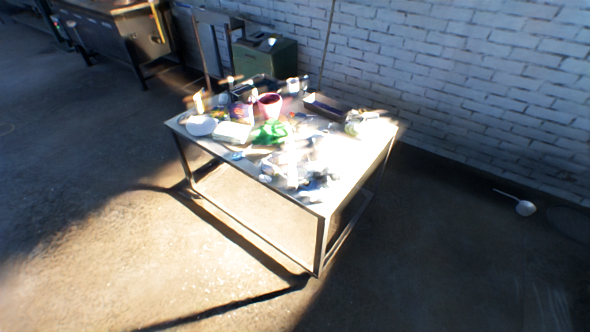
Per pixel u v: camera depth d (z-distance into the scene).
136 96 3.162
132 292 1.594
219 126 1.525
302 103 1.821
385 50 2.237
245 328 1.474
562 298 1.626
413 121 2.479
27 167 2.302
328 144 1.474
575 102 1.794
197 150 2.507
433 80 2.177
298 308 1.552
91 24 2.991
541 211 2.092
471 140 2.302
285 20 2.563
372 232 1.923
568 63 1.698
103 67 3.676
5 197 2.070
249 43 2.436
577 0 1.525
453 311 1.560
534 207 2.044
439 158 2.505
